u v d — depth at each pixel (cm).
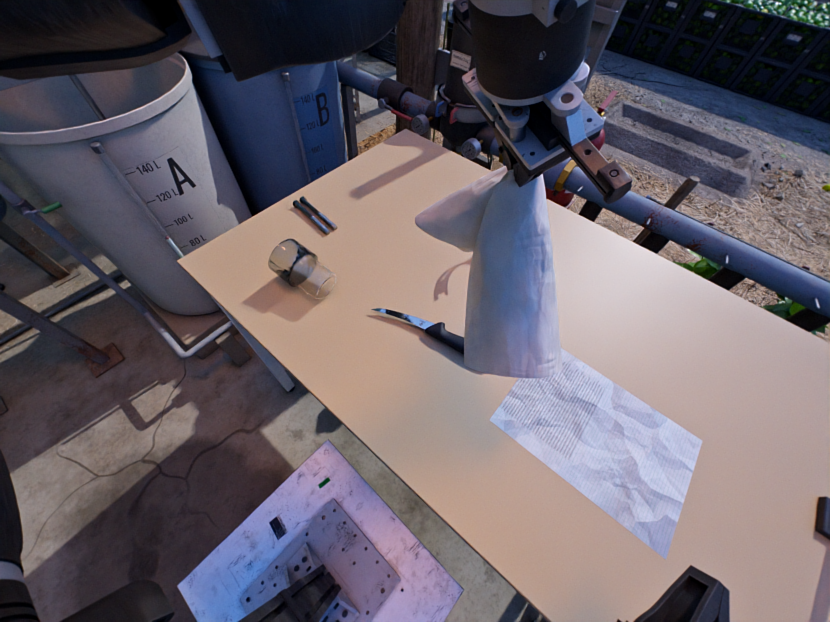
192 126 93.8
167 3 10.5
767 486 50.5
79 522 108.7
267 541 70.8
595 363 61.1
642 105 299.1
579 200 215.6
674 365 61.6
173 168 92.2
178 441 124.3
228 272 68.8
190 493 115.1
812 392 59.8
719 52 322.0
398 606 65.9
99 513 110.4
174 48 10.5
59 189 84.1
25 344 142.8
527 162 18.7
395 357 59.9
